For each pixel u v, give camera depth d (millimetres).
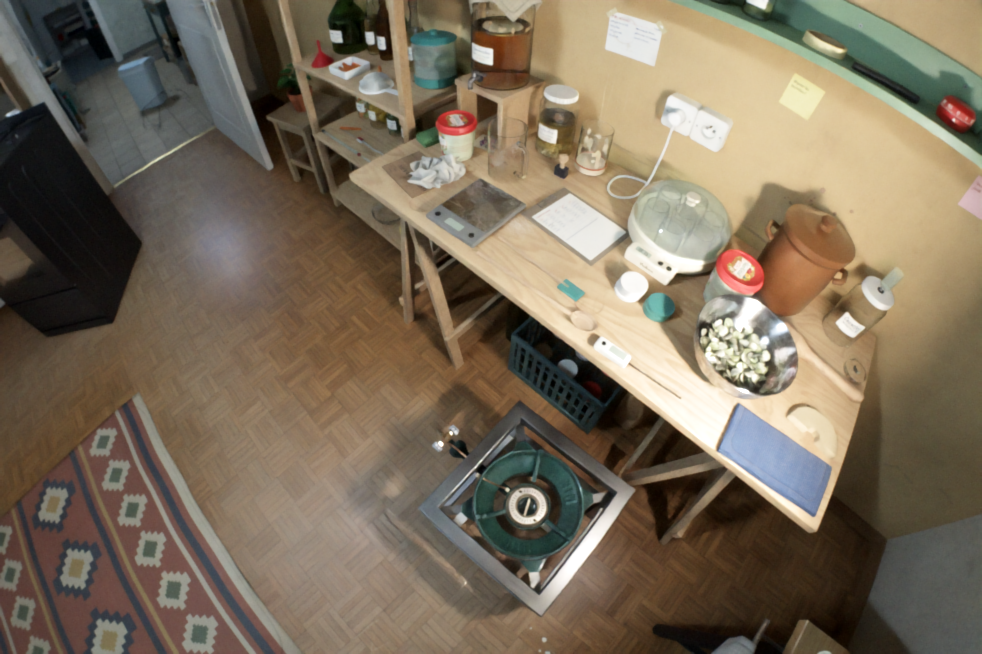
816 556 1213
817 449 703
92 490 1216
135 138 2674
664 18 816
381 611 1129
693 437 732
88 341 1604
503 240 973
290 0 1820
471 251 959
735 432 716
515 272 928
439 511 976
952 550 831
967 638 587
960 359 711
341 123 1820
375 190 1076
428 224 1005
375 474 1385
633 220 965
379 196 1065
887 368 890
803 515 630
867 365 817
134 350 1596
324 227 2058
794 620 1090
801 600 1128
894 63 531
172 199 2202
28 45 2718
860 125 655
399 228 1868
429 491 1363
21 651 806
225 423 1446
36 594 943
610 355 799
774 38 580
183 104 2960
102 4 3317
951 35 431
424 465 1414
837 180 759
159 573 1096
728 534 1283
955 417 778
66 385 1461
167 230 2043
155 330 1664
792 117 756
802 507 633
